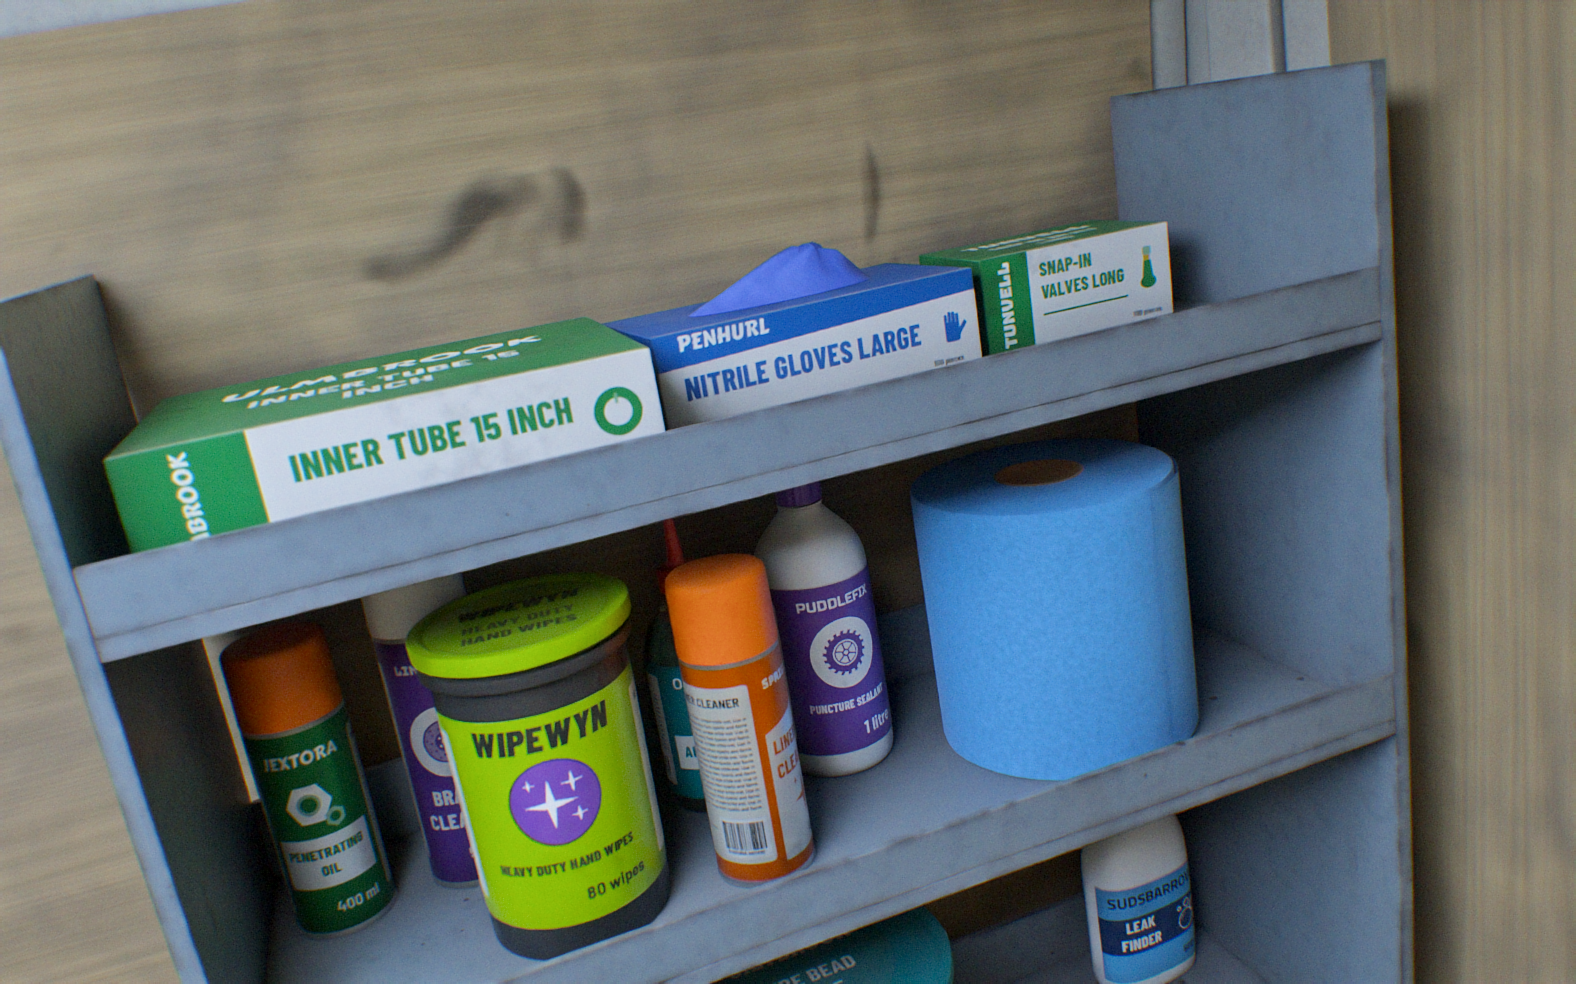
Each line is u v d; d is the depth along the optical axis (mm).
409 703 832
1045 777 876
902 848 772
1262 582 989
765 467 692
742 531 1027
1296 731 857
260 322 862
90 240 814
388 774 937
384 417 667
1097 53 1021
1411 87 850
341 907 830
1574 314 774
